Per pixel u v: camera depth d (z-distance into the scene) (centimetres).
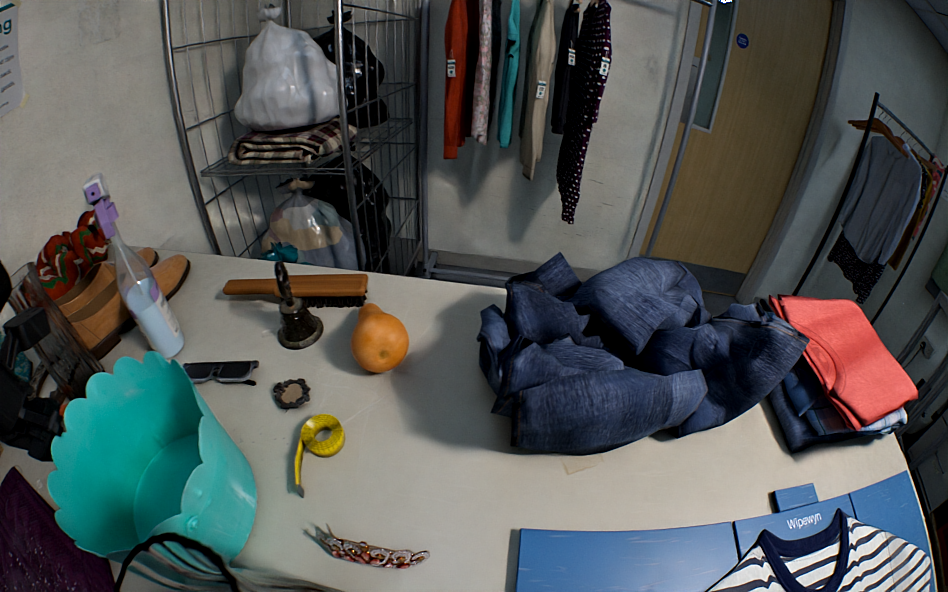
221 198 121.8
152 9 56.9
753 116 133.0
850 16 70.5
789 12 91.6
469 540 26.5
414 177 178.0
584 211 177.7
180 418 28.3
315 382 38.3
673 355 34.6
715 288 202.1
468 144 163.8
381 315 38.5
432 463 32.2
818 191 139.3
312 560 23.4
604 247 189.1
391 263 178.6
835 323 38.1
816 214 147.8
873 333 36.1
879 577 12.9
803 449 30.4
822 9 81.2
